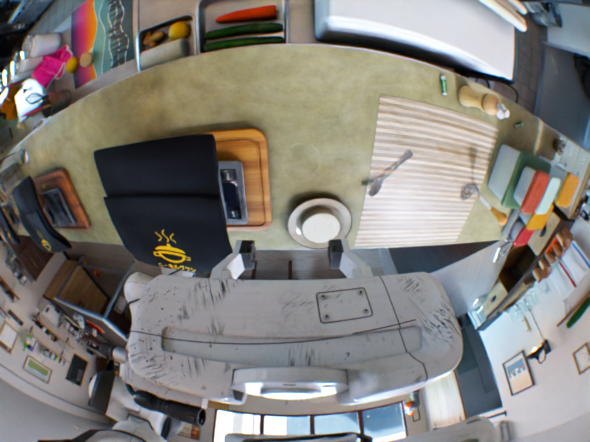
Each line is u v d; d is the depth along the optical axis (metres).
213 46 0.406
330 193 0.494
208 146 0.292
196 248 0.398
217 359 0.090
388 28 0.235
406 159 0.431
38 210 0.345
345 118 0.387
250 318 0.107
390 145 0.416
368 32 0.286
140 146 0.274
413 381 0.067
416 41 0.267
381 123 0.388
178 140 0.281
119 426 0.151
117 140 0.392
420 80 0.322
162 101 0.352
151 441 0.139
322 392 0.092
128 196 0.329
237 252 0.159
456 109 0.347
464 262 1.033
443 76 0.299
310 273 2.217
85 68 0.377
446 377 2.143
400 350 0.090
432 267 1.091
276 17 0.388
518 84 0.857
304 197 0.501
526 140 0.348
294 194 0.496
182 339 0.097
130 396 0.239
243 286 0.124
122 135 0.386
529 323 1.057
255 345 0.097
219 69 0.325
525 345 1.013
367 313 0.107
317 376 0.073
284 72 0.334
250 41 0.408
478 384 2.191
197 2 0.335
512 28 0.142
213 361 0.087
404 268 1.186
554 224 0.750
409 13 0.204
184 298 0.115
